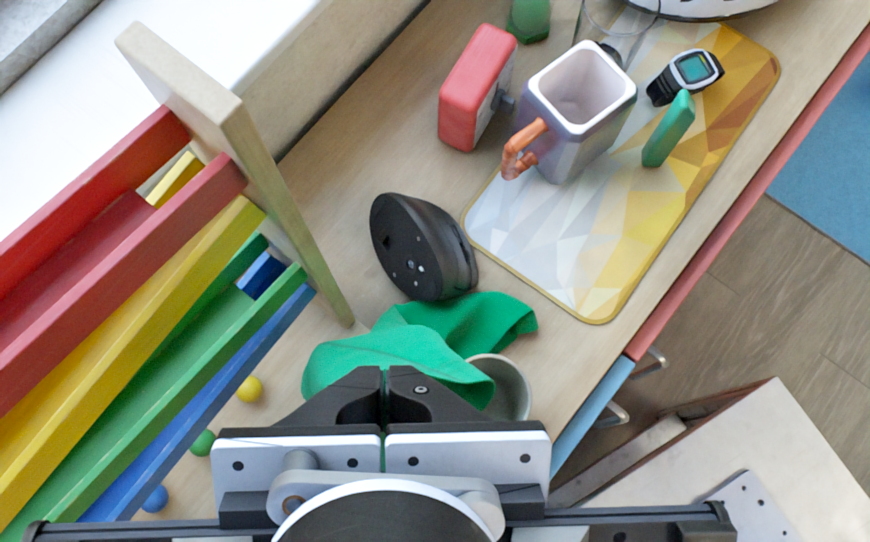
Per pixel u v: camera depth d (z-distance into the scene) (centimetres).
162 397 43.8
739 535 91.9
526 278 68.6
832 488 94.2
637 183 71.1
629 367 68.4
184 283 35.0
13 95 56.1
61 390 36.7
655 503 94.0
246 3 58.1
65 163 54.4
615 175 71.4
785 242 152.9
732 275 151.1
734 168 71.7
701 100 73.5
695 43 75.3
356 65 75.7
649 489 94.5
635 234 69.7
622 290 68.2
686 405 126.5
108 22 57.8
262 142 30.6
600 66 63.9
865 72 162.9
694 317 148.8
